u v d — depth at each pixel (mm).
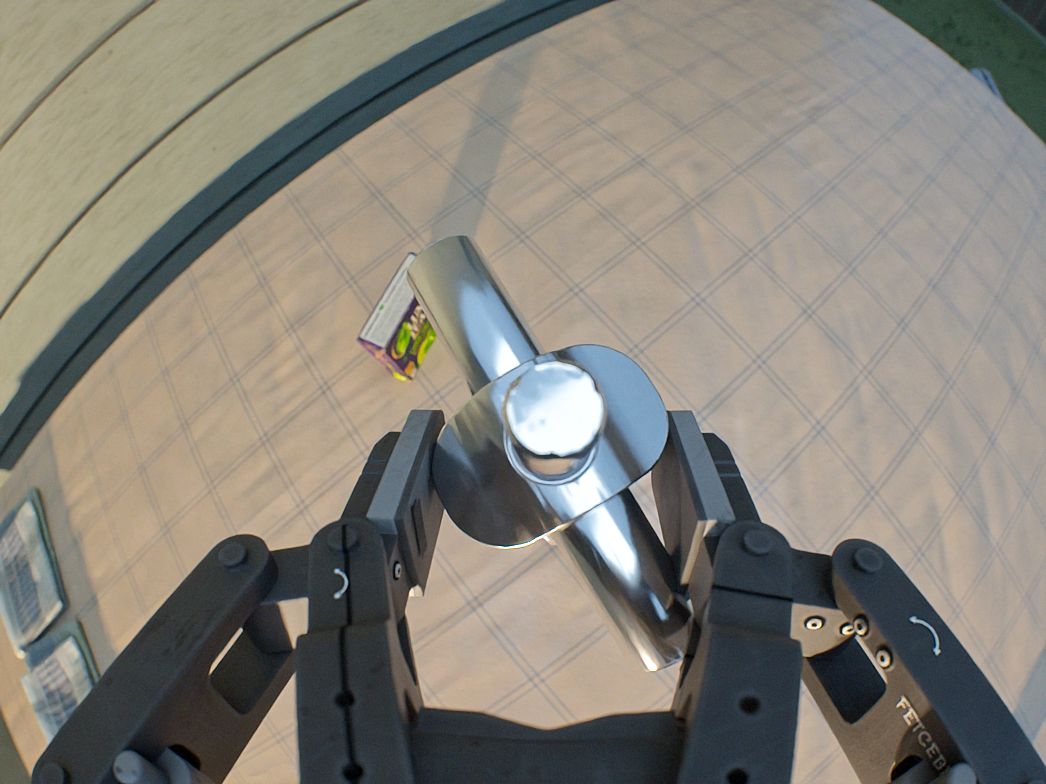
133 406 468
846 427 385
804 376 404
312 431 434
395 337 378
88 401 480
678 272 446
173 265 657
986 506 342
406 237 488
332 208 513
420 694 72
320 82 600
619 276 450
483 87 551
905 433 376
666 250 454
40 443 473
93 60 343
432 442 103
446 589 381
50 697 346
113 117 418
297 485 420
